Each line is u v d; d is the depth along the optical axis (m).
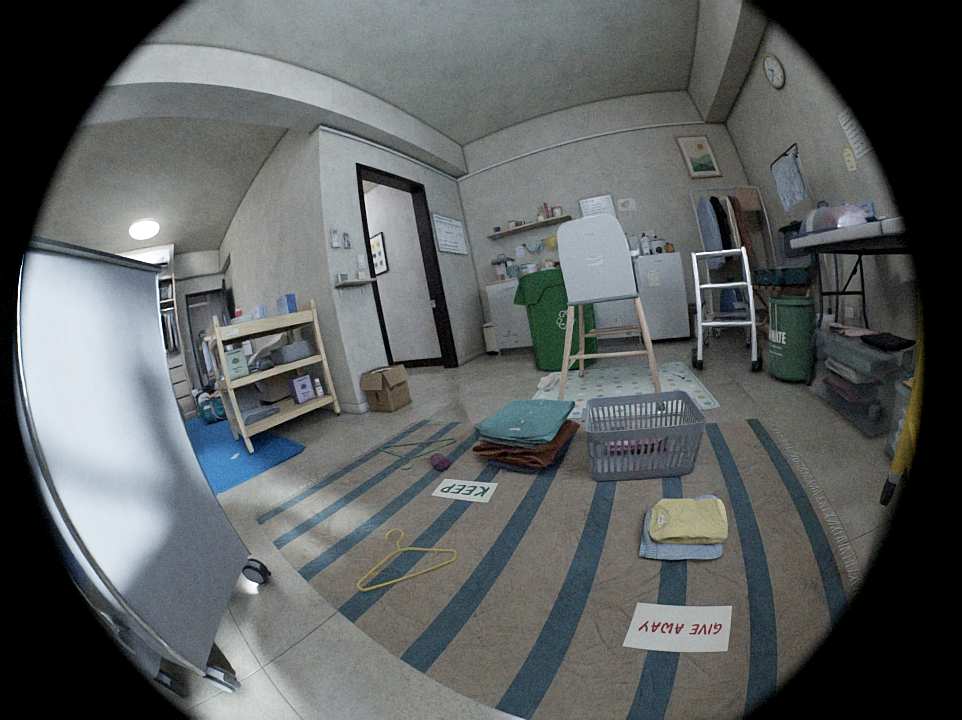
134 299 0.282
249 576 0.442
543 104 2.363
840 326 0.446
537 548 0.573
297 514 0.810
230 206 2.709
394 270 3.459
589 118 2.343
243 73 0.749
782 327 0.813
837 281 0.579
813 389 0.634
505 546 0.604
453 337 3.130
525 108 2.450
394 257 3.411
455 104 2.273
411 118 2.339
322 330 2.039
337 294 1.892
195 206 2.192
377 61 1.380
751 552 0.284
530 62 1.624
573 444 1.032
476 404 1.769
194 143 1.232
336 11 0.684
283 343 2.365
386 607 0.441
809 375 0.676
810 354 0.662
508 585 0.478
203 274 3.532
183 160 1.325
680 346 2.024
